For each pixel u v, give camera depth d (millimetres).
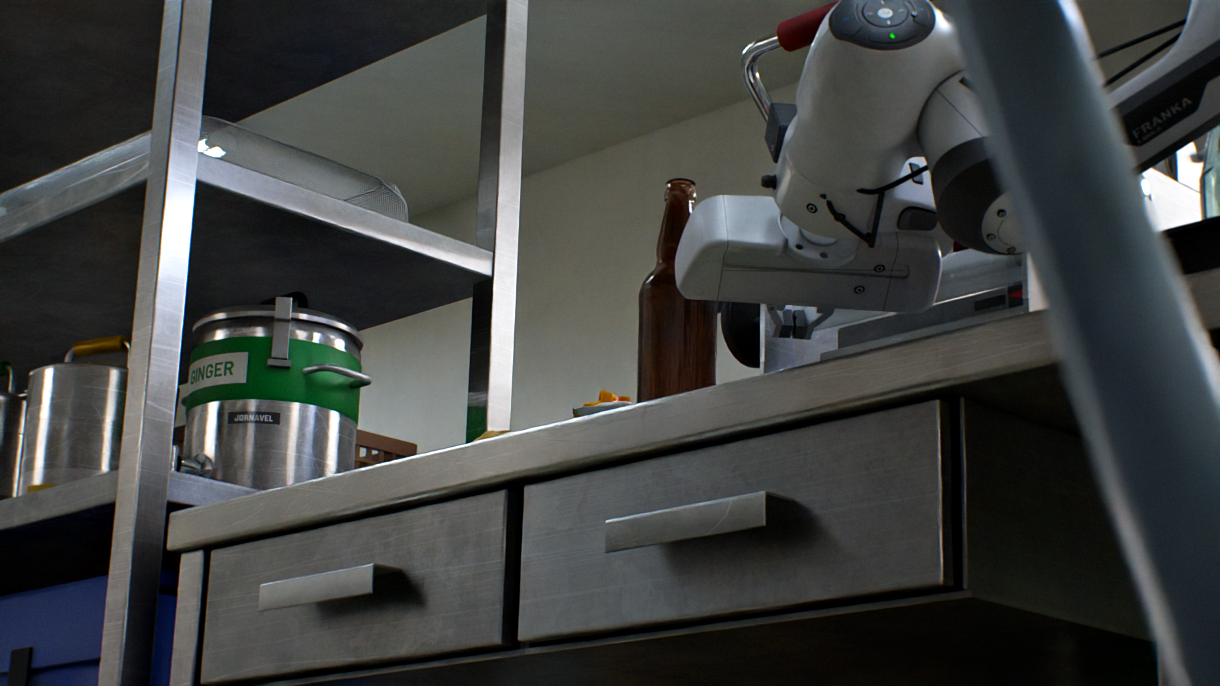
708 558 1620
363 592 1853
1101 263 348
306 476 2432
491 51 2697
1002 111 378
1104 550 1598
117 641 2146
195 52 2340
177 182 2291
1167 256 353
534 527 1765
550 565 1741
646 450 1682
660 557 1656
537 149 6890
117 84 3026
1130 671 1752
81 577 2626
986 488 1506
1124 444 328
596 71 6302
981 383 1476
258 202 2371
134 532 2174
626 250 6689
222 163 2342
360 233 2463
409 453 4355
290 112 6663
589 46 6140
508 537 1792
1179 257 1413
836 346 1969
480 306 2599
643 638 1674
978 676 1802
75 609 2363
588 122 6667
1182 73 1434
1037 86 376
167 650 2296
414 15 2786
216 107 3094
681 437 1653
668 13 5921
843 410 1552
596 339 6695
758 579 1580
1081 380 341
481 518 1815
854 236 1584
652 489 1678
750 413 1606
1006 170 374
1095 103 373
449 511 1846
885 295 1667
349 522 1943
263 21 2817
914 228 1593
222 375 2457
